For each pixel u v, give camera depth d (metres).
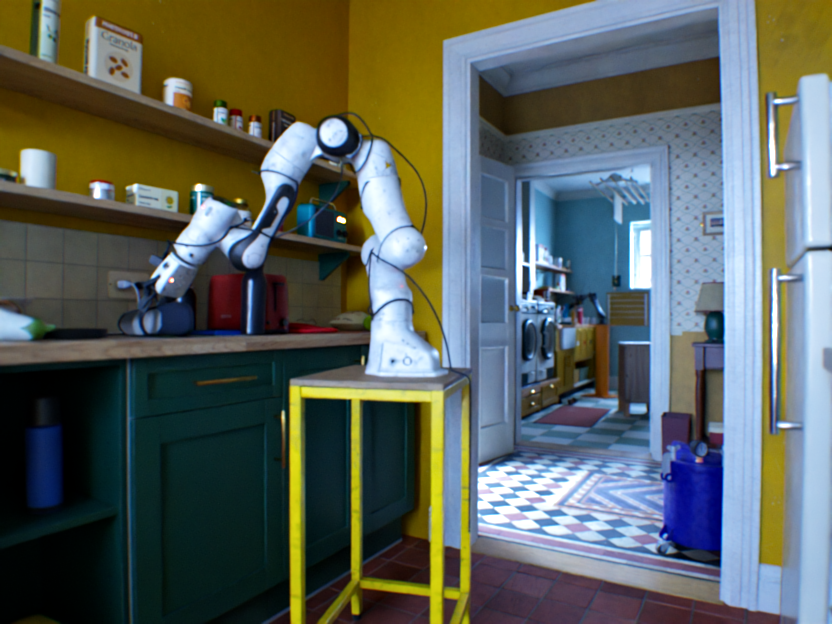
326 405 1.926
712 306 3.448
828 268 1.061
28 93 1.461
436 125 2.467
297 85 2.402
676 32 3.645
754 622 1.742
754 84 1.829
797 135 1.171
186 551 1.435
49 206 1.430
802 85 1.086
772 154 1.139
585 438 4.587
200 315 1.964
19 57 1.269
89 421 1.362
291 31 2.367
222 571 1.534
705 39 3.657
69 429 1.409
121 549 1.294
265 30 2.237
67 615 1.417
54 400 1.255
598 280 8.258
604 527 2.600
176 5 1.878
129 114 1.634
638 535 2.496
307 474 1.840
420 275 2.499
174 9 1.871
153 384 1.360
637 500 2.974
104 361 1.265
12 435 1.431
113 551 1.310
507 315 4.013
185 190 1.920
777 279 1.134
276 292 1.784
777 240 1.820
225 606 1.531
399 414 2.328
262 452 1.669
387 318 1.500
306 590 1.915
